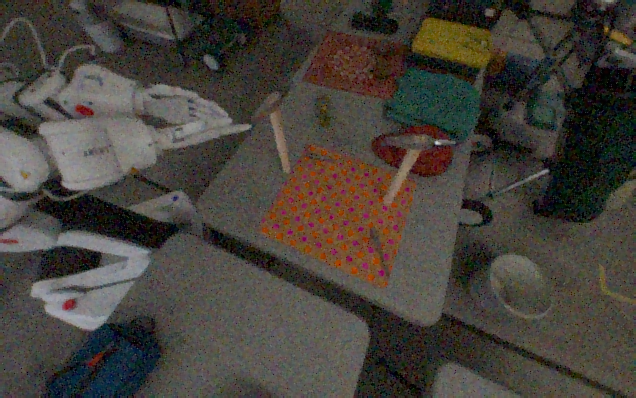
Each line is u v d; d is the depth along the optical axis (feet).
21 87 1.554
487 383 1.825
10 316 4.077
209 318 2.002
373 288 2.134
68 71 7.109
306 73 3.525
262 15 7.884
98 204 2.474
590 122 3.192
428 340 4.010
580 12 2.662
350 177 2.675
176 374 1.820
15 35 7.924
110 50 7.539
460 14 3.705
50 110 1.579
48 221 1.977
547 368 3.854
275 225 2.392
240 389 1.784
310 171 2.704
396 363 3.853
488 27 3.662
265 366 1.853
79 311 3.046
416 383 3.735
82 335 3.964
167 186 5.325
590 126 3.223
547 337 4.059
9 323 4.028
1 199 1.155
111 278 3.090
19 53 7.476
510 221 5.057
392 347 3.955
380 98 3.299
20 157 1.069
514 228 4.984
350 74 3.531
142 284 2.119
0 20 8.329
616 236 4.937
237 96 6.721
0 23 8.242
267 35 8.162
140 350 1.643
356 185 2.627
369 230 2.383
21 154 1.066
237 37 7.486
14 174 1.093
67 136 1.096
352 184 2.632
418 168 2.619
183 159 5.673
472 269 4.574
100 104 1.555
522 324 4.146
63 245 3.197
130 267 2.930
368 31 4.079
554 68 3.097
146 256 2.937
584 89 3.087
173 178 5.421
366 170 2.723
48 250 3.124
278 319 2.006
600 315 4.233
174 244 2.292
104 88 1.573
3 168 1.082
